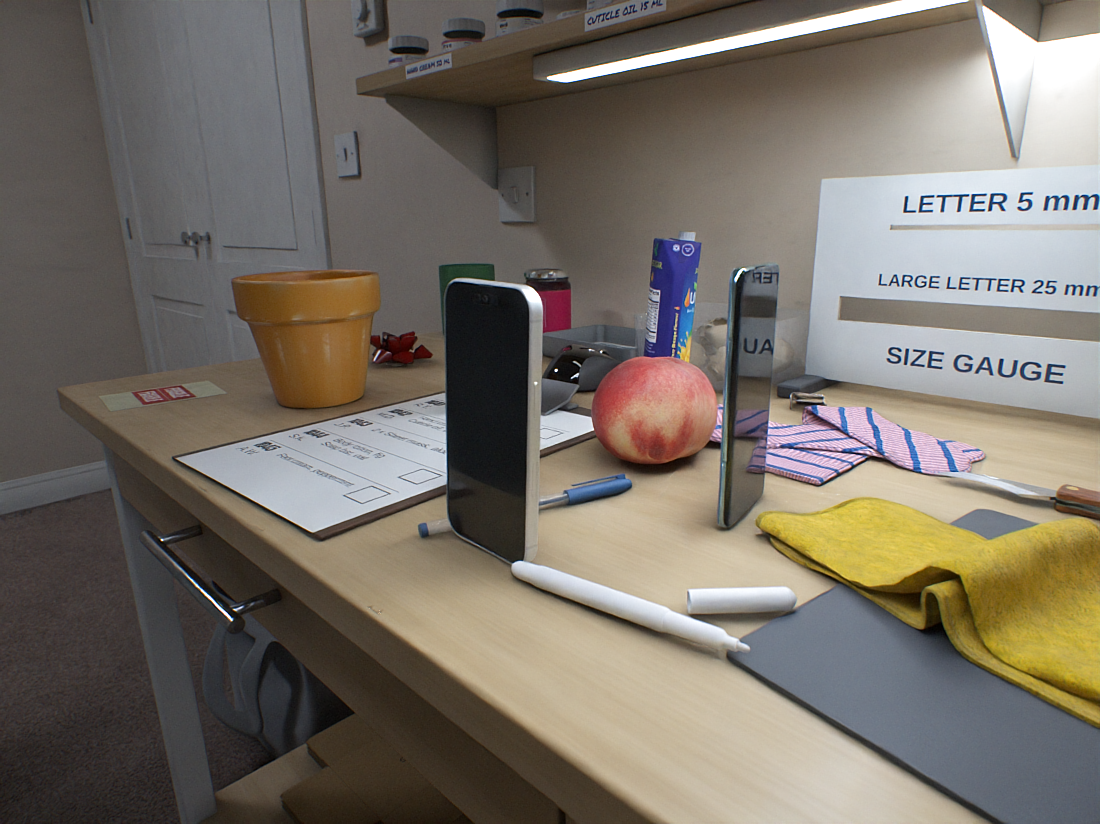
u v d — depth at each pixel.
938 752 0.237
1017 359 0.613
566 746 0.246
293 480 0.496
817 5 0.554
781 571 0.365
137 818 1.287
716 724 0.256
